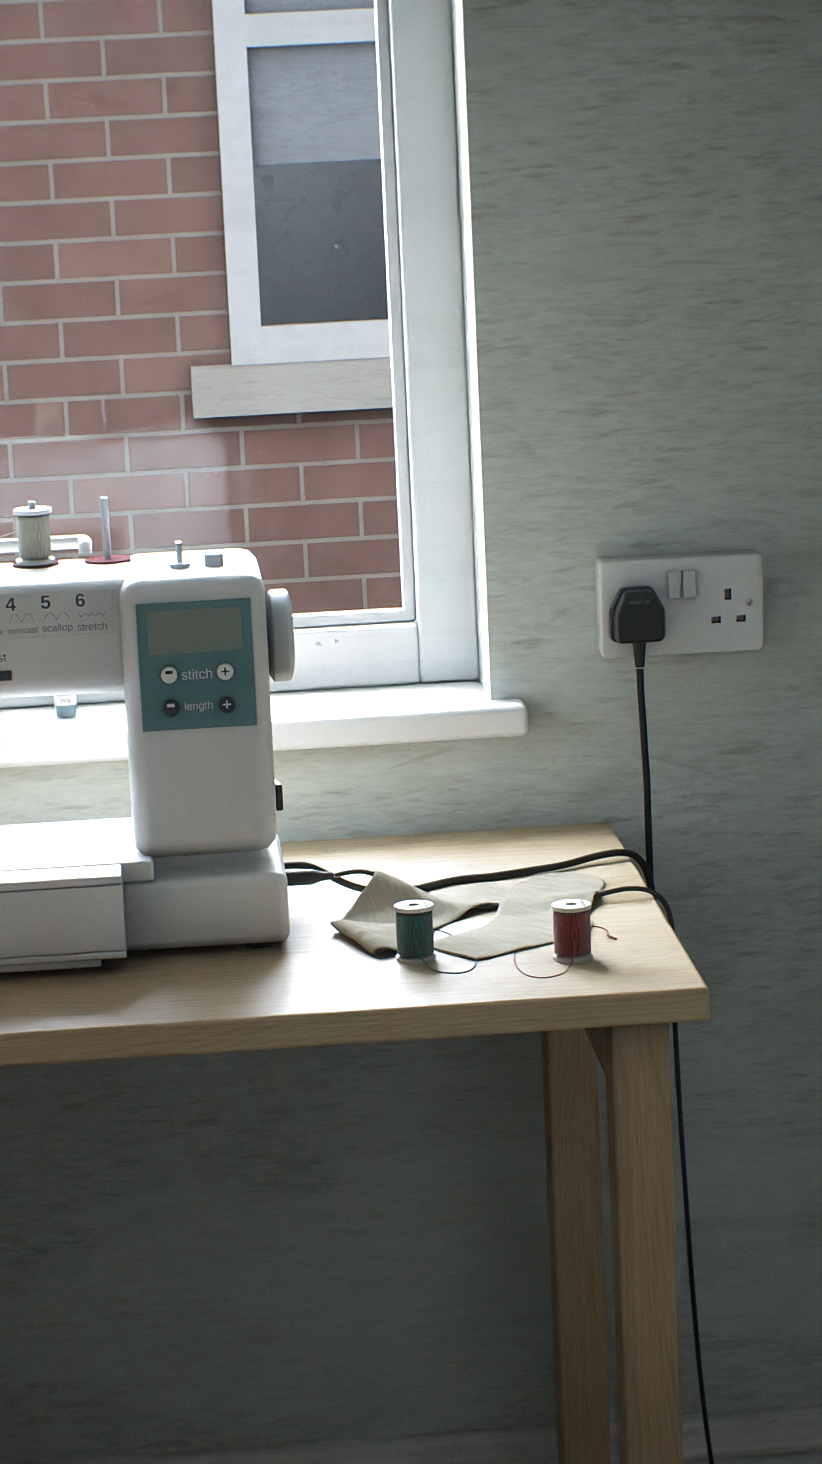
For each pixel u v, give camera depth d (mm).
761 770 3484
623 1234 2950
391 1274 3550
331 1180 3528
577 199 3371
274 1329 3551
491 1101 3525
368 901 3125
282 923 3055
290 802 3456
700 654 3459
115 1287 3532
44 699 3521
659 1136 2937
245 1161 3518
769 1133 3552
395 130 3450
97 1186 3511
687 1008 2891
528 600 3437
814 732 3481
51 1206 3512
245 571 3025
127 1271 3529
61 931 2998
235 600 3012
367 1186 3532
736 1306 3583
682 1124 3218
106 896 2996
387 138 3461
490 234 3371
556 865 3272
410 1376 3571
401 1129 3524
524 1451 3581
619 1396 3007
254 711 3031
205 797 3043
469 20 3334
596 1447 3494
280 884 3048
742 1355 3593
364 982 2949
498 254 3375
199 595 3011
